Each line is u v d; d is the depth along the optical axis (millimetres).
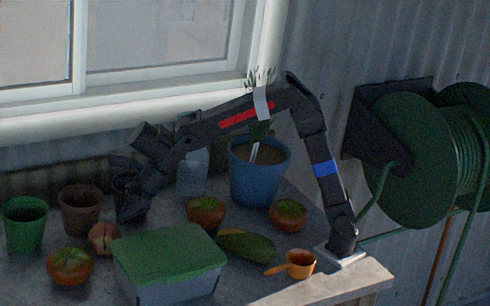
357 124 2206
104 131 1830
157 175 1636
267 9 1918
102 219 1797
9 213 1668
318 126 1585
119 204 1772
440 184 1991
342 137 2282
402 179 2114
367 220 2539
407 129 2067
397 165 2085
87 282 1595
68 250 1590
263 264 1723
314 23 2031
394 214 2165
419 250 2767
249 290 1637
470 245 2942
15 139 1719
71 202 1758
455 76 2417
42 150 1775
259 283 1662
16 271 1597
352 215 1706
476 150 2058
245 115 1588
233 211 1896
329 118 2209
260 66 1986
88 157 1867
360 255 1781
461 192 2112
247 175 1854
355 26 2109
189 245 1587
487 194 2178
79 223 1697
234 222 1855
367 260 1786
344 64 2137
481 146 2065
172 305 1565
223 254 1577
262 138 1897
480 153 2062
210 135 1607
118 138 1885
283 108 1581
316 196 2340
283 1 1919
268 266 1719
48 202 1813
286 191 2010
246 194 1890
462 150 2034
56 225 1754
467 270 3007
